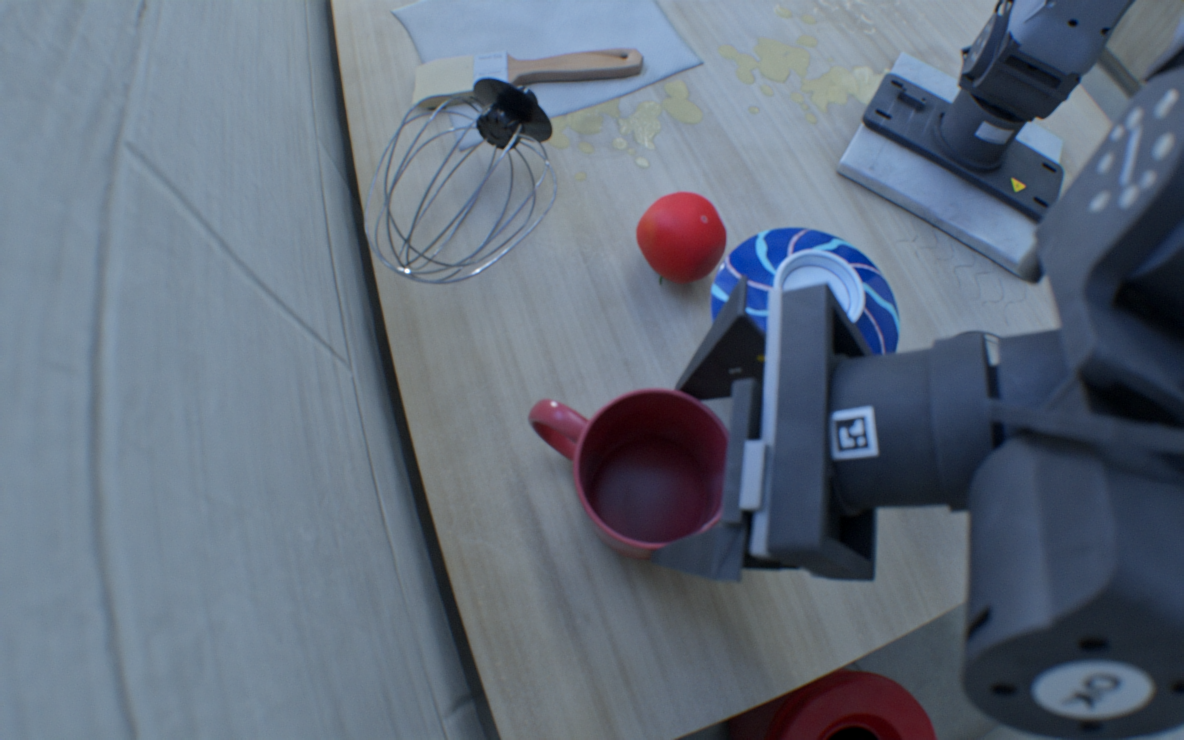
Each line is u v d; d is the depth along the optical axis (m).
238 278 0.246
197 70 0.247
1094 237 0.122
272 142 0.340
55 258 0.128
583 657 0.342
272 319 0.272
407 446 0.455
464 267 0.436
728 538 0.193
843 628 0.343
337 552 0.258
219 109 0.266
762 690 0.331
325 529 0.255
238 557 0.177
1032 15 0.297
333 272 0.403
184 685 0.127
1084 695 0.103
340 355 0.363
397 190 0.474
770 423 0.202
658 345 0.417
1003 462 0.139
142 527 0.135
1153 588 0.084
